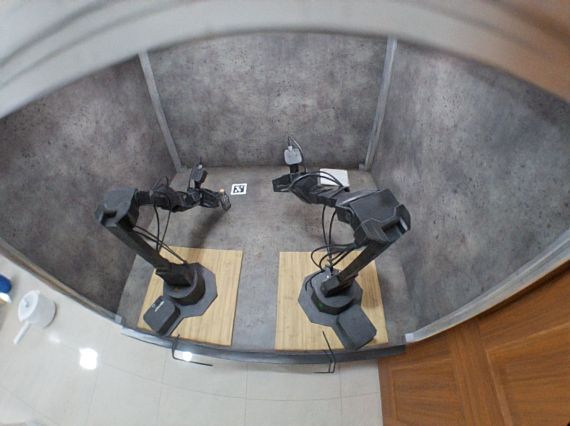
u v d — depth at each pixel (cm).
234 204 97.7
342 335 56.9
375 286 68.0
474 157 36.7
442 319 41.4
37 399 72.3
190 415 91.2
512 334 31.1
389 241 31.5
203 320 61.6
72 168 45.8
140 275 72.8
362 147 105.0
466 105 36.6
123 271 69.3
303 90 85.4
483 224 34.4
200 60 74.7
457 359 48.4
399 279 69.9
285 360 54.4
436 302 48.9
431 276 53.5
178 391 101.7
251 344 57.7
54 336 110.1
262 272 75.0
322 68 77.6
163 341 56.6
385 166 91.1
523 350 27.1
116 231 35.8
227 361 119.5
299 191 55.8
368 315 61.3
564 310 20.0
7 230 25.8
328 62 75.4
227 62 76.2
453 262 44.1
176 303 64.2
